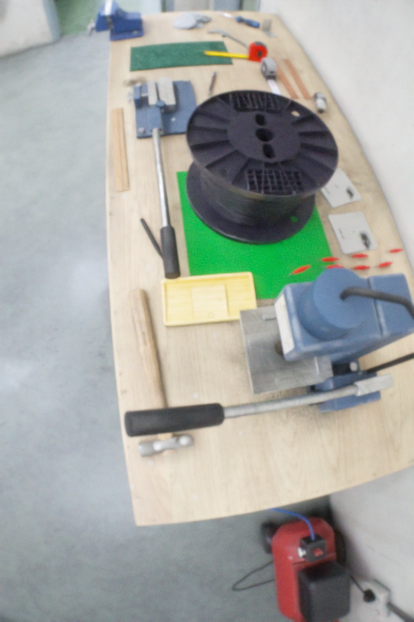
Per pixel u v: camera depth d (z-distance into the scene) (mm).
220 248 747
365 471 618
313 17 861
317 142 642
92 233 1746
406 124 640
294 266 743
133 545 1317
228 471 622
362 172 833
